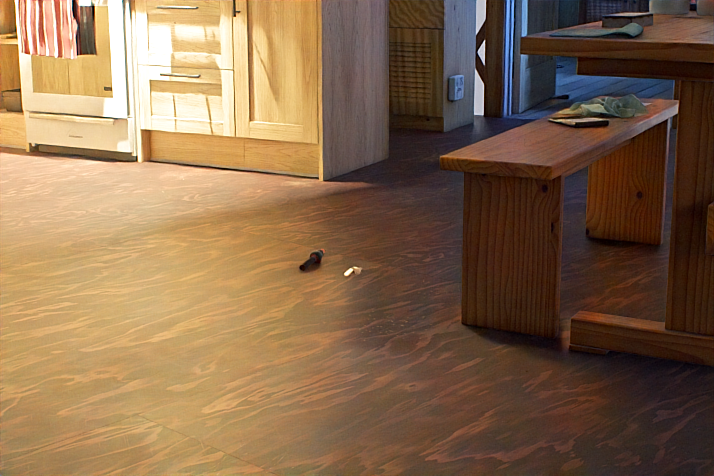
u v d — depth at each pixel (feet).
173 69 16.639
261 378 8.675
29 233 13.048
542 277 9.462
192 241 12.680
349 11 16.007
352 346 9.360
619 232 12.632
